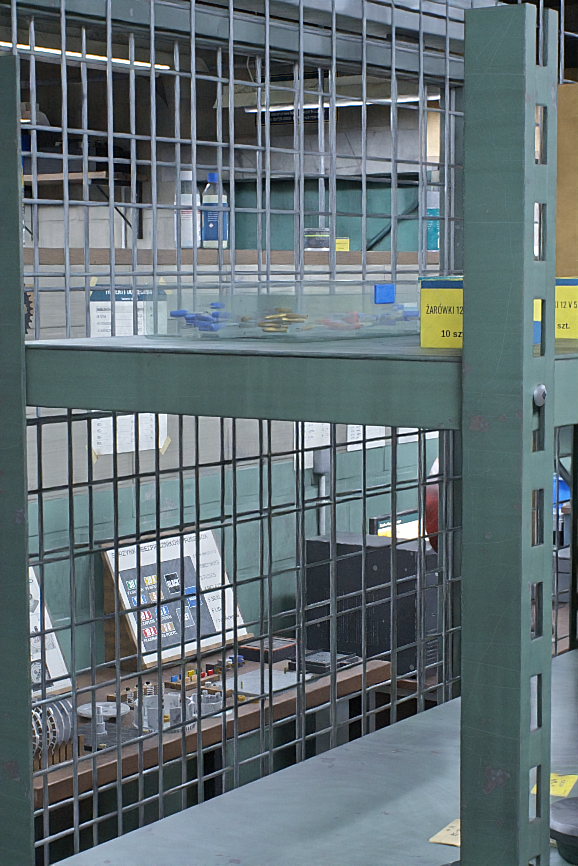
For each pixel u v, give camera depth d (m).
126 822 4.451
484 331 0.907
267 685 4.091
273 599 4.940
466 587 0.926
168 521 4.531
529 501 0.909
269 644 1.466
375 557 4.729
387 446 5.403
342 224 8.775
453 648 1.818
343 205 8.760
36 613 4.019
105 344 1.085
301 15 1.456
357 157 1.543
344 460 5.206
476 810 0.933
